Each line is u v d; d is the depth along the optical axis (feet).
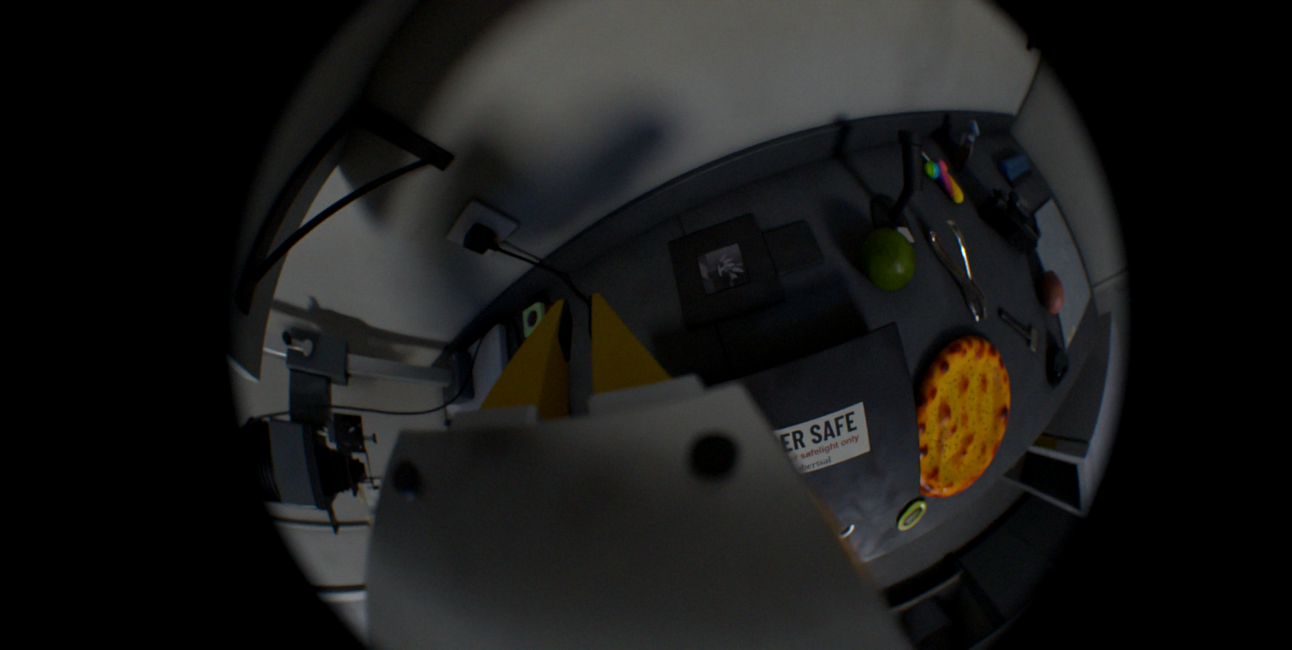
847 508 0.543
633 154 0.862
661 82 0.580
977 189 0.566
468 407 1.612
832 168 0.961
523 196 0.852
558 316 0.330
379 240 0.545
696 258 1.122
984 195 0.540
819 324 0.899
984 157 0.497
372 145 0.221
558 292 1.440
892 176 0.827
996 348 0.493
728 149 0.939
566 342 0.324
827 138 0.847
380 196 0.401
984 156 0.495
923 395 0.624
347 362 0.596
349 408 0.480
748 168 1.009
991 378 0.468
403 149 0.330
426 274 0.926
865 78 0.515
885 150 0.847
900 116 0.646
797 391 0.700
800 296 0.945
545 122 0.592
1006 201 0.338
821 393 0.670
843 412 0.630
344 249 0.393
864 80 0.527
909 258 0.597
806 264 0.936
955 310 0.641
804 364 0.707
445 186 0.595
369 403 1.104
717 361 1.025
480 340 1.535
